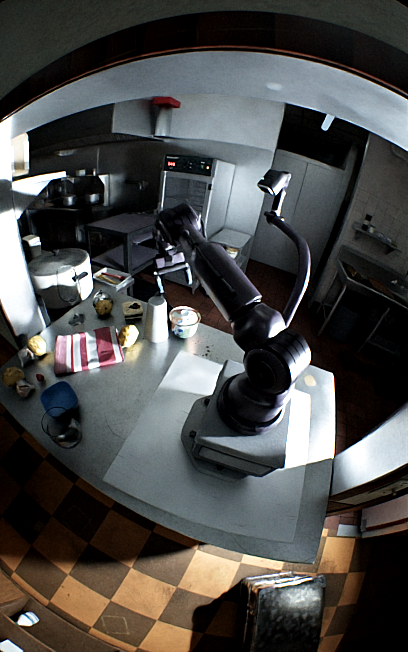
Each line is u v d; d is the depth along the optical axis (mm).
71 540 786
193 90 168
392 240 2122
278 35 51
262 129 1976
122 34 66
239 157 2317
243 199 2652
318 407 638
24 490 928
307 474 464
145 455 454
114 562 750
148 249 2387
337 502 431
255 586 596
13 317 567
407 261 2147
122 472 412
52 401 515
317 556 827
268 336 285
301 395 648
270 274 3958
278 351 272
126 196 3231
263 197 2533
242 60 85
